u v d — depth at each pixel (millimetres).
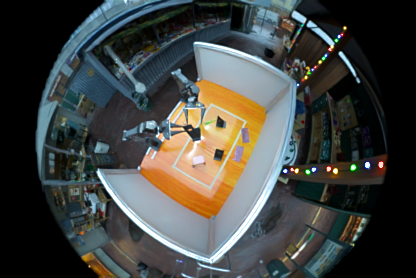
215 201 918
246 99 1172
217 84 1224
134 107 2193
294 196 1577
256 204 388
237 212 559
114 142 1974
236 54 649
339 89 933
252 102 1164
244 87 1037
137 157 1897
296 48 1502
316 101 1911
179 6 827
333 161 962
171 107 2154
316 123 1879
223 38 3062
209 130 1080
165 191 935
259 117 1118
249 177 745
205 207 902
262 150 782
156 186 944
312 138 1866
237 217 513
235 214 563
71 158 1045
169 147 1041
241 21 2591
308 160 1742
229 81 1069
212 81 1212
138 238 1367
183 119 1111
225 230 510
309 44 1007
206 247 435
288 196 1684
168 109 2143
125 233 1347
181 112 1115
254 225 1565
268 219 1582
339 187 698
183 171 986
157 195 810
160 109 2149
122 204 369
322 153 1366
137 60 1387
